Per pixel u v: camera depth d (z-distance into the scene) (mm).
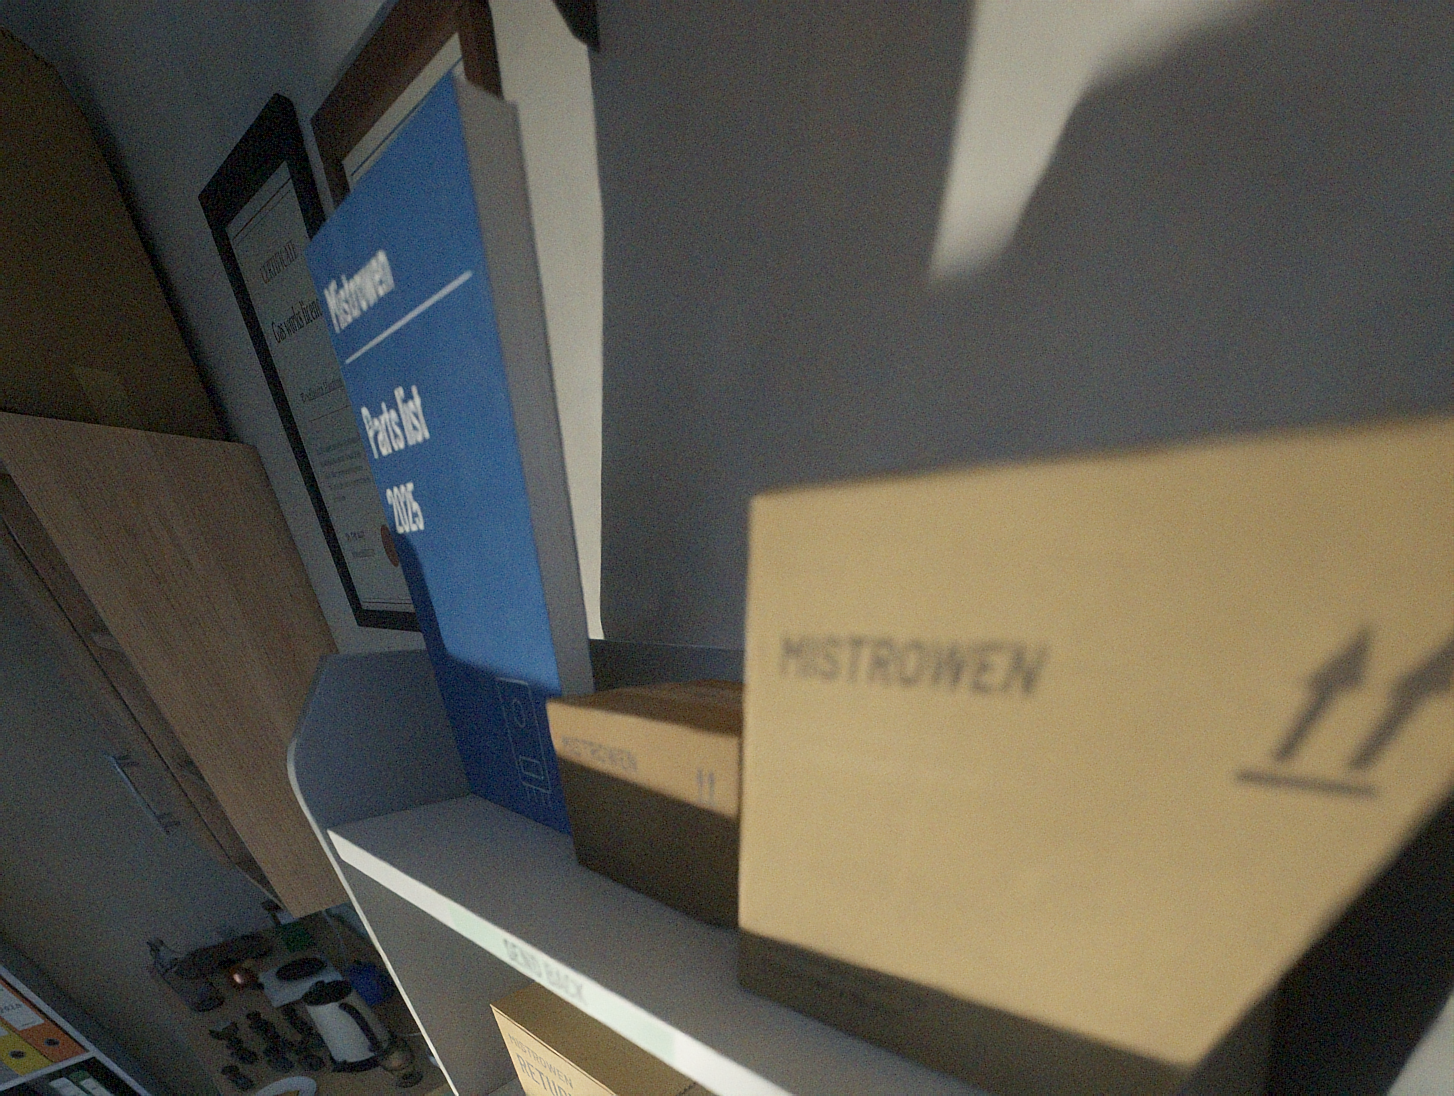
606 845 305
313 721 365
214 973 1817
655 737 234
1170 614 98
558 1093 536
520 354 227
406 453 297
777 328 301
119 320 615
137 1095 1944
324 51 384
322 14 371
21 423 583
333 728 374
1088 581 102
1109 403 240
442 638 369
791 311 293
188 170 529
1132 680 106
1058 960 144
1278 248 197
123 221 591
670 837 262
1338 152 182
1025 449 264
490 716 375
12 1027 1492
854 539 121
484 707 375
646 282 330
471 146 192
